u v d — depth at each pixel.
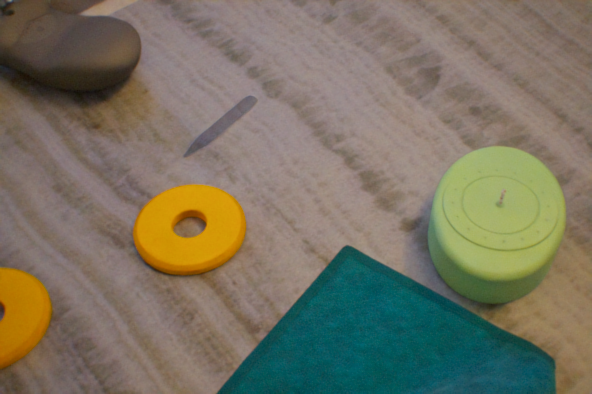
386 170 0.507
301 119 0.533
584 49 0.565
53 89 0.552
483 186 0.464
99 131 0.530
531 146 0.516
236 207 0.483
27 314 0.445
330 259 0.470
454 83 0.549
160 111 0.539
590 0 0.593
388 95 0.544
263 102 0.542
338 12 0.592
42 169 0.512
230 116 0.534
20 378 0.432
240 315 0.450
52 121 0.535
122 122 0.534
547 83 0.547
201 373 0.431
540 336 0.440
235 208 0.483
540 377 0.412
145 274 0.466
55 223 0.488
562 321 0.445
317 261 0.469
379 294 0.453
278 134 0.526
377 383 0.423
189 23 0.588
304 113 0.536
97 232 0.484
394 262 0.468
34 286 0.455
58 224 0.488
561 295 0.454
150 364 0.434
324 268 0.463
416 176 0.504
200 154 0.517
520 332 0.441
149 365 0.434
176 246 0.468
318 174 0.506
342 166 0.509
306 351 0.434
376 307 0.448
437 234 0.450
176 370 0.432
